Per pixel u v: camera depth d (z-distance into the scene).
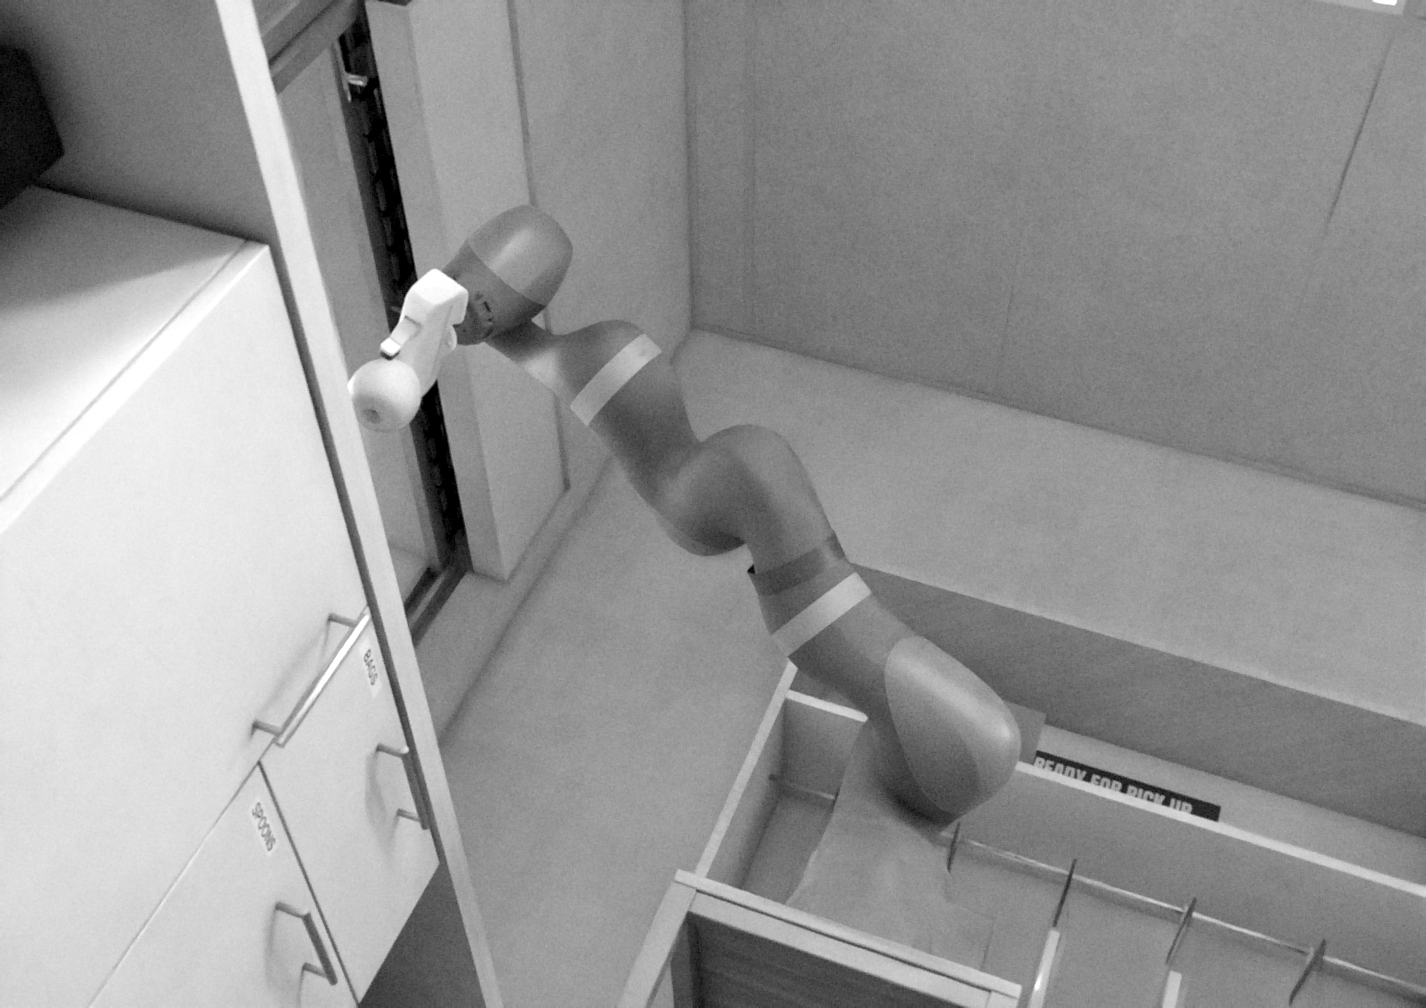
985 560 3.374
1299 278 3.167
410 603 3.176
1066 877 2.803
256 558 1.294
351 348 2.865
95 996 1.247
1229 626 3.243
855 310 3.673
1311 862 2.507
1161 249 3.241
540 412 3.150
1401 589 3.303
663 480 1.991
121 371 1.094
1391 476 3.429
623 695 3.146
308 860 1.540
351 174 2.479
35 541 1.027
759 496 1.902
